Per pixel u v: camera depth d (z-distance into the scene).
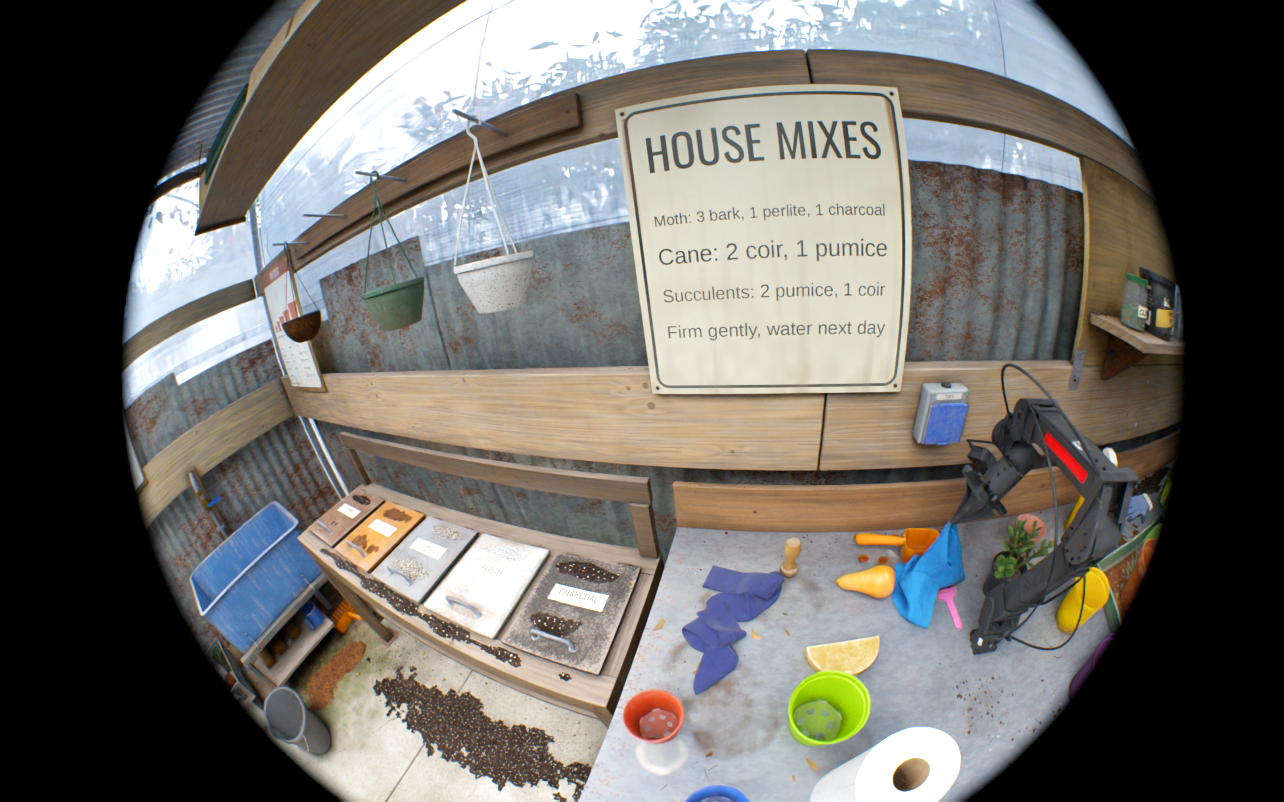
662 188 0.587
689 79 0.508
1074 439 0.269
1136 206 0.232
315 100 0.514
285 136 0.579
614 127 0.574
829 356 0.622
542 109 0.566
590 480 0.863
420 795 0.495
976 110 0.374
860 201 0.506
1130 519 0.322
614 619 0.722
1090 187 0.311
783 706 0.409
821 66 0.439
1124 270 0.323
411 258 0.928
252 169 0.610
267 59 0.283
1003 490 0.413
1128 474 0.157
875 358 0.598
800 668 0.469
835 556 0.688
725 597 0.646
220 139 0.403
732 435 0.755
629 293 0.802
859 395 0.647
